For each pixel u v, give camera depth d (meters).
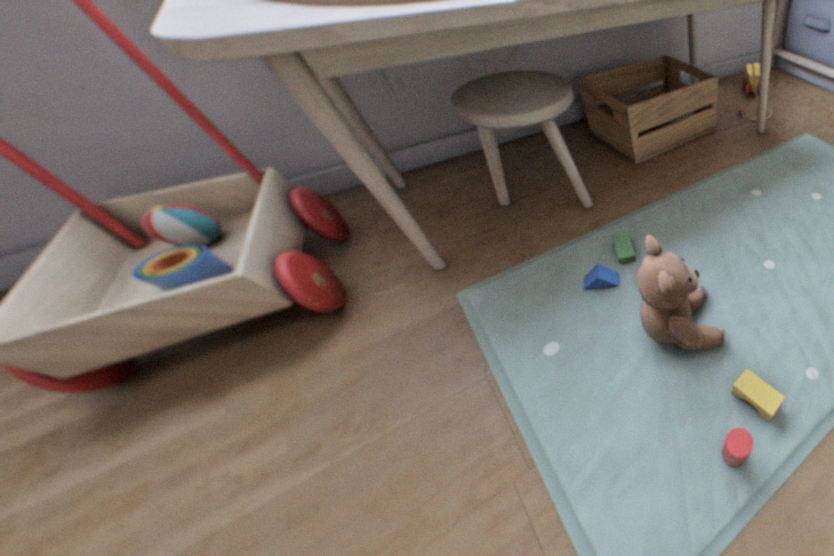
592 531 0.448
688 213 0.870
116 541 0.427
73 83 0.577
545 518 0.460
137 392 0.542
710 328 0.608
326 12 0.422
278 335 0.615
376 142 0.800
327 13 0.420
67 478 0.467
